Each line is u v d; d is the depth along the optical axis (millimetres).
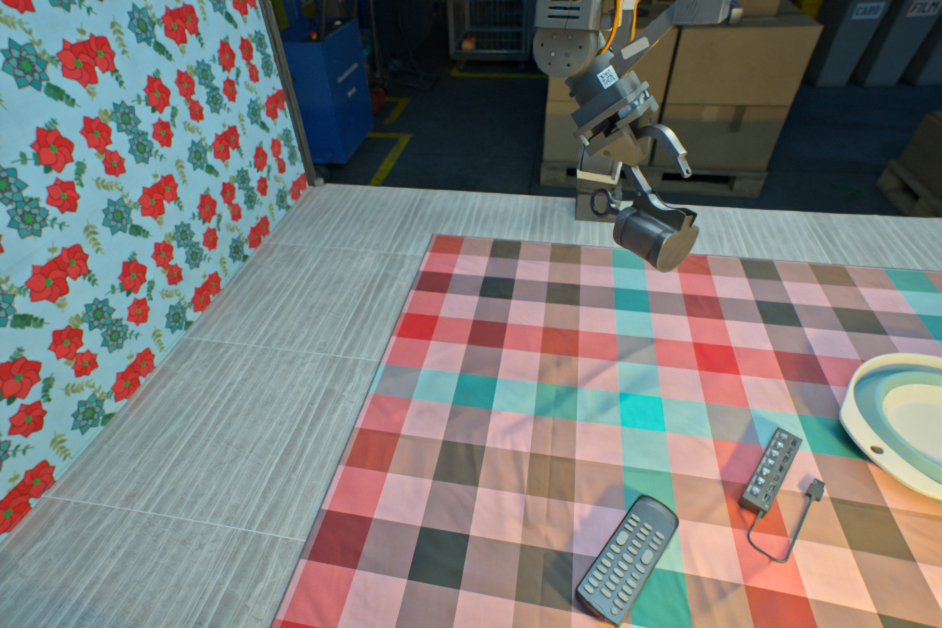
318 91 2724
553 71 499
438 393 804
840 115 3493
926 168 2475
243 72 1033
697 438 723
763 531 622
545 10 472
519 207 1219
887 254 1024
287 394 816
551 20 473
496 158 3223
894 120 3383
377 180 3065
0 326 628
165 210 862
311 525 652
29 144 641
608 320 912
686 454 704
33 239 655
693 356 839
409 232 1157
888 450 654
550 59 495
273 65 1135
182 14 863
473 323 921
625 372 820
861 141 3182
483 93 4128
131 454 744
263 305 986
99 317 757
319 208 1256
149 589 604
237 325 945
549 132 2739
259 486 696
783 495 655
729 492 661
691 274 1001
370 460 719
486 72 4533
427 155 3297
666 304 938
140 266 821
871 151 3076
